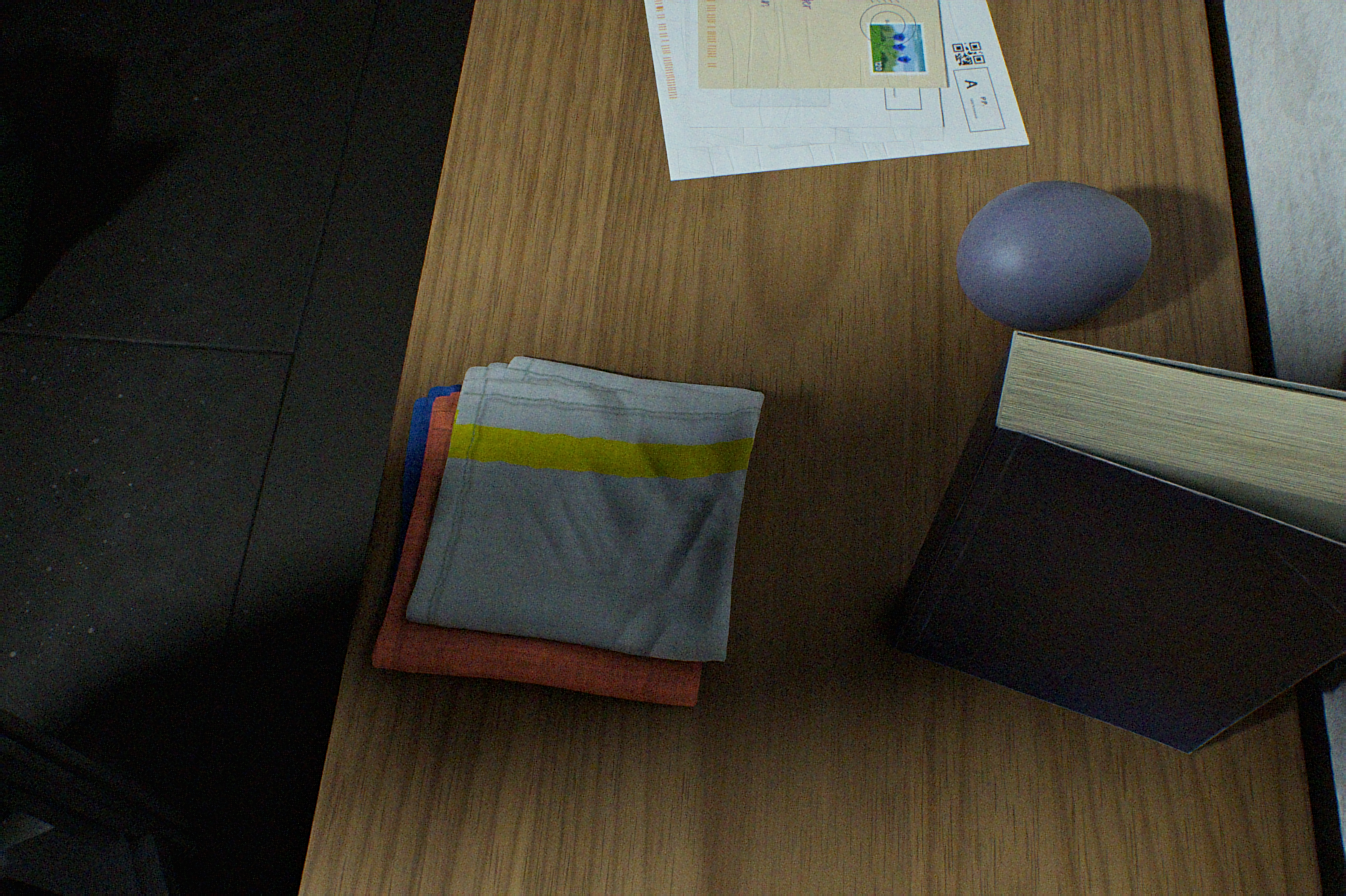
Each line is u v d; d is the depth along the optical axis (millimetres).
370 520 1385
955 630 448
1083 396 328
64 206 1573
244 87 1652
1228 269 557
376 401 1449
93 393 1459
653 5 628
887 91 601
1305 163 535
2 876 1083
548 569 486
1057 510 350
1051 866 449
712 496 489
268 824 1245
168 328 1495
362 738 472
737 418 507
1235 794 459
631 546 490
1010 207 506
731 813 459
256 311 1503
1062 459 327
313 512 1390
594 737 471
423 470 511
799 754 467
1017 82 604
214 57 1675
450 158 589
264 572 1360
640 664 470
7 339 1491
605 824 457
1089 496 337
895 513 509
